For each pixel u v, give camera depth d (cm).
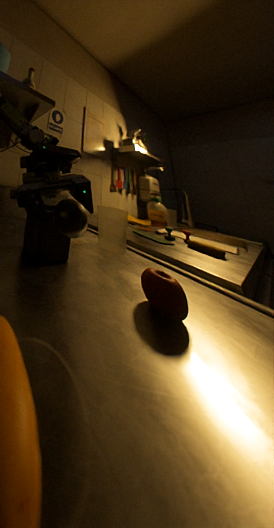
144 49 126.8
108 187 112.9
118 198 117.6
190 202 180.2
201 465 9.6
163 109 201.5
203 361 16.3
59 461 8.9
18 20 94.3
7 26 88.1
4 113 38.0
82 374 13.3
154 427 10.9
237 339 20.1
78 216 19.2
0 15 86.7
